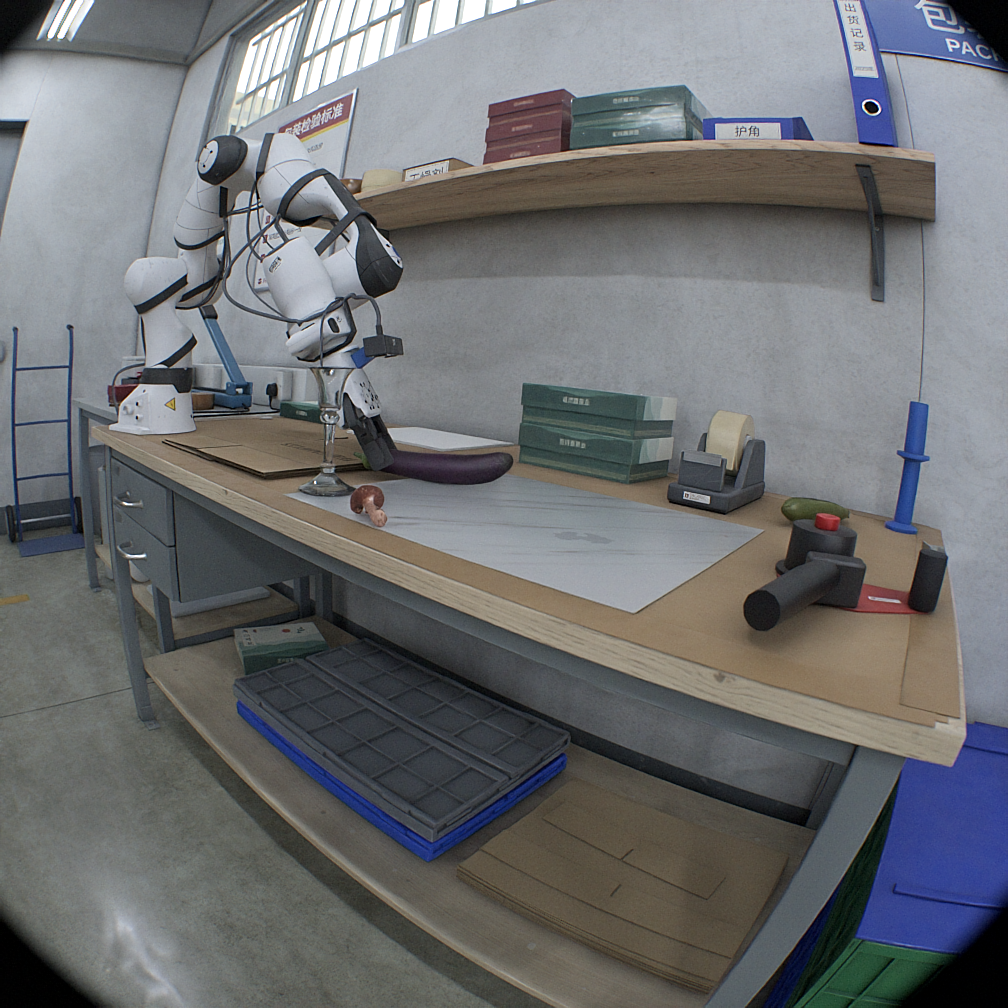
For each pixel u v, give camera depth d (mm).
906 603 470
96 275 2702
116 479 1190
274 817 1123
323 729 1081
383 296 1629
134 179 2698
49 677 1417
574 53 1161
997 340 729
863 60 563
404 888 794
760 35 881
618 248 1181
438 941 841
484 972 771
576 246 1242
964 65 613
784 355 1000
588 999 575
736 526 745
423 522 653
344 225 868
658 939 652
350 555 573
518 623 453
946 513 830
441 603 556
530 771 1047
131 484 1110
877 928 389
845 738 302
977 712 781
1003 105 588
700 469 828
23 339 2430
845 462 949
